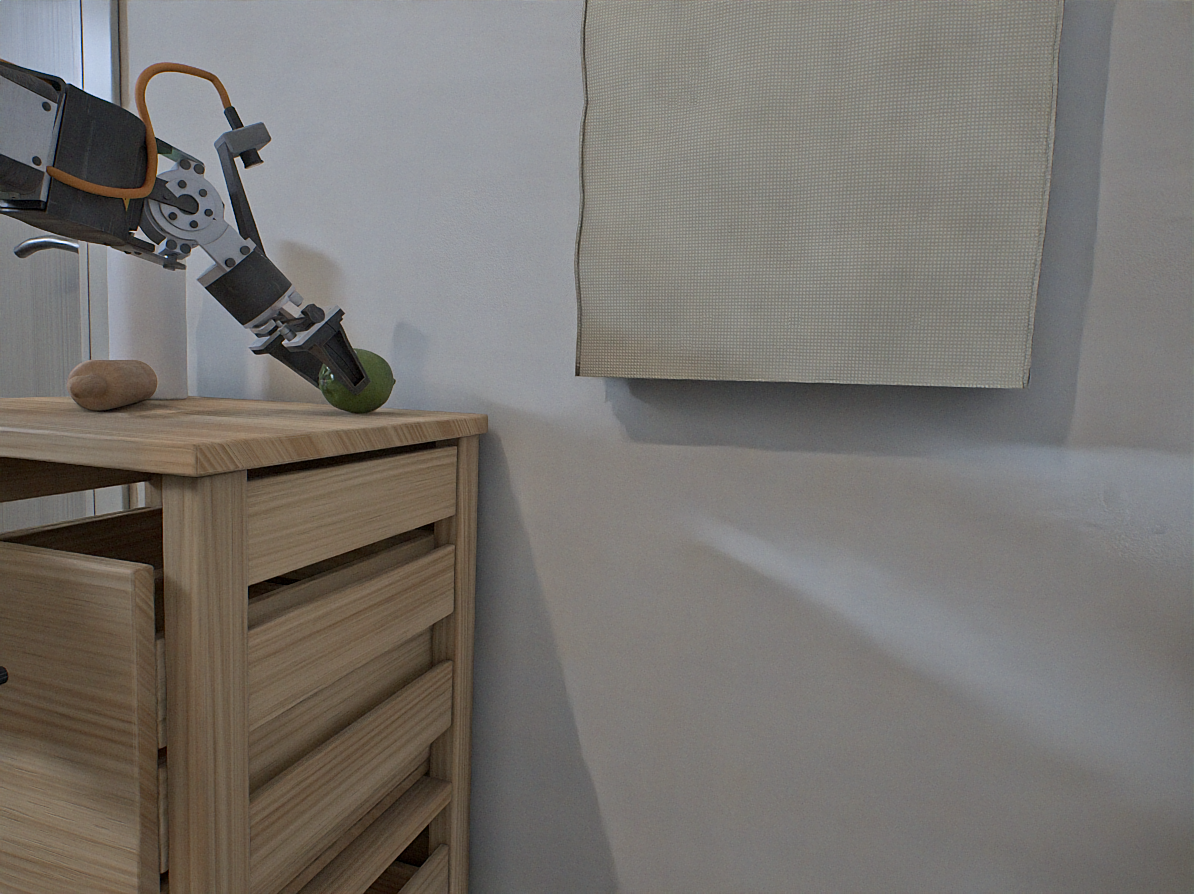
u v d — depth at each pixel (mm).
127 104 921
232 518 471
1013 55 549
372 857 657
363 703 676
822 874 718
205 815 467
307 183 845
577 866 803
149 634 459
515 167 762
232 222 883
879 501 674
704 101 621
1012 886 663
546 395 771
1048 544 633
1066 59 601
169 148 575
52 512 1171
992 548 647
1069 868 647
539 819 813
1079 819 642
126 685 455
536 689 802
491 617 813
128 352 781
